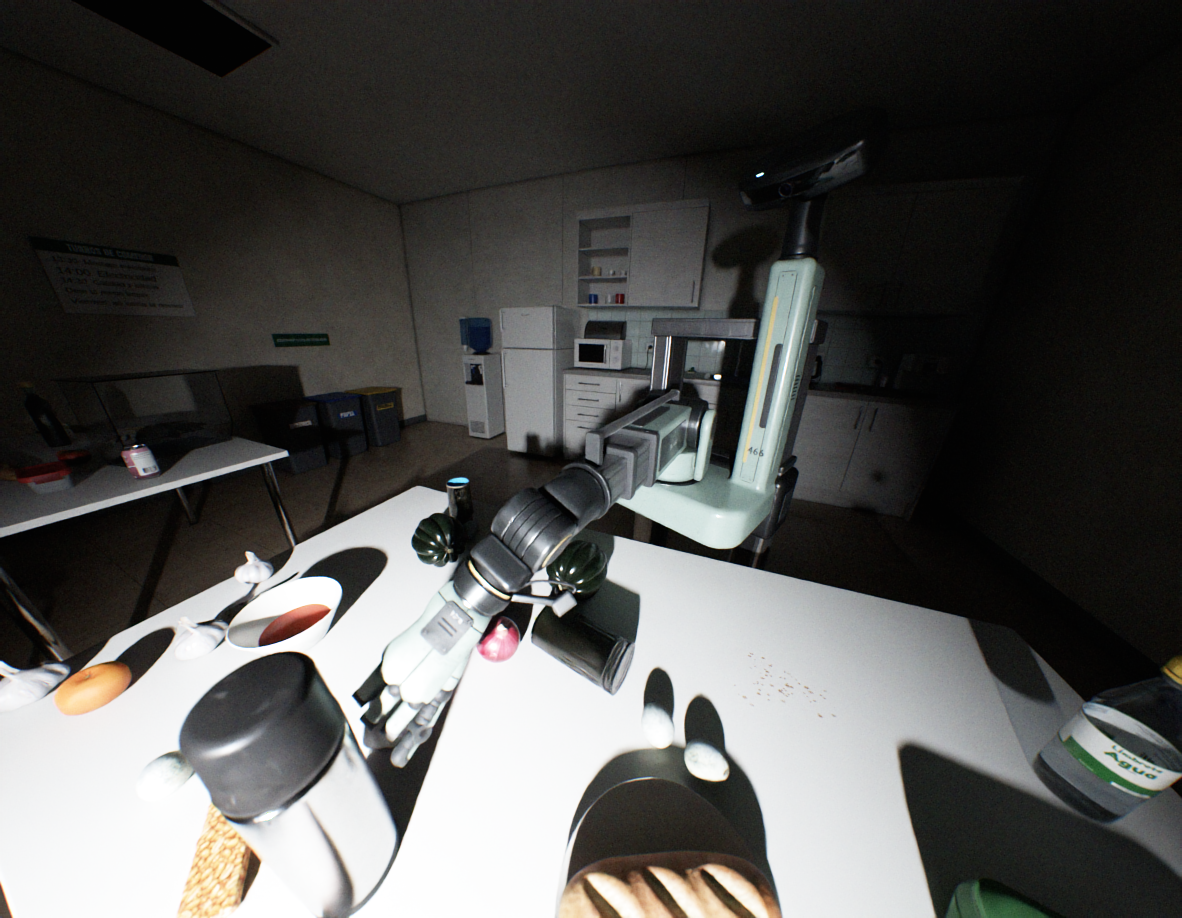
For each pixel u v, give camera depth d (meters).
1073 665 1.227
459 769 0.363
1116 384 1.393
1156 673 1.122
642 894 0.239
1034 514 1.680
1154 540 1.192
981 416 2.138
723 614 0.594
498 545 0.333
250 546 1.828
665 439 0.555
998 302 2.119
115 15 1.331
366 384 3.697
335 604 0.528
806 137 0.508
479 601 0.307
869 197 1.990
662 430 0.540
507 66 1.704
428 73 1.751
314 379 3.172
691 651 0.521
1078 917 0.260
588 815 0.316
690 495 0.683
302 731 0.196
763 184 0.531
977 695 0.447
